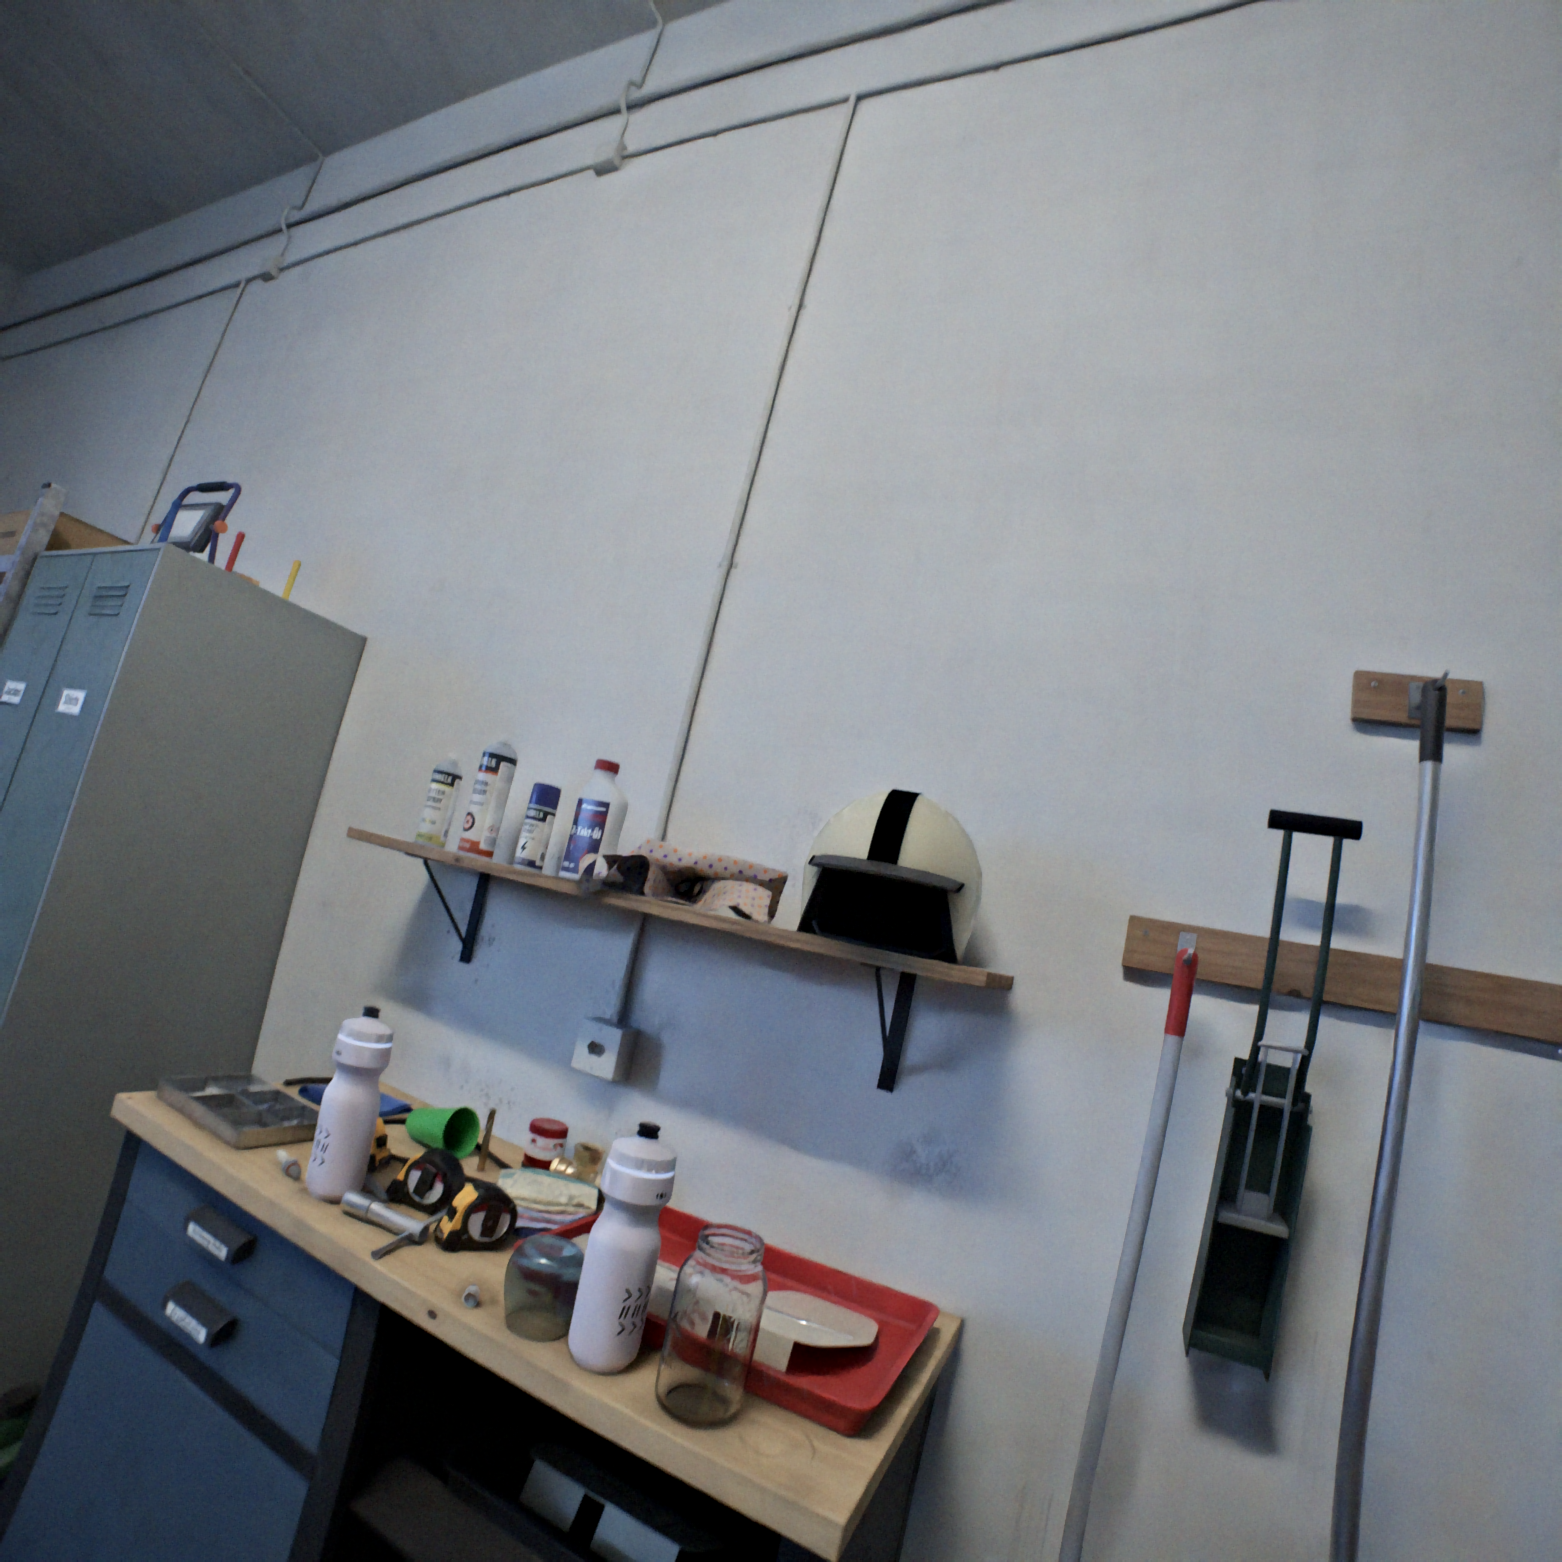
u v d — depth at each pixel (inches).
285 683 65.70
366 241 93.96
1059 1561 33.94
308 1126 44.17
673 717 57.12
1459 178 44.45
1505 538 39.35
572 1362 29.58
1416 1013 33.34
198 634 58.27
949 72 61.80
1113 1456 36.77
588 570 63.60
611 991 54.03
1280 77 50.61
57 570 62.19
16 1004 49.96
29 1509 39.08
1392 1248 34.55
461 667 66.72
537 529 67.10
